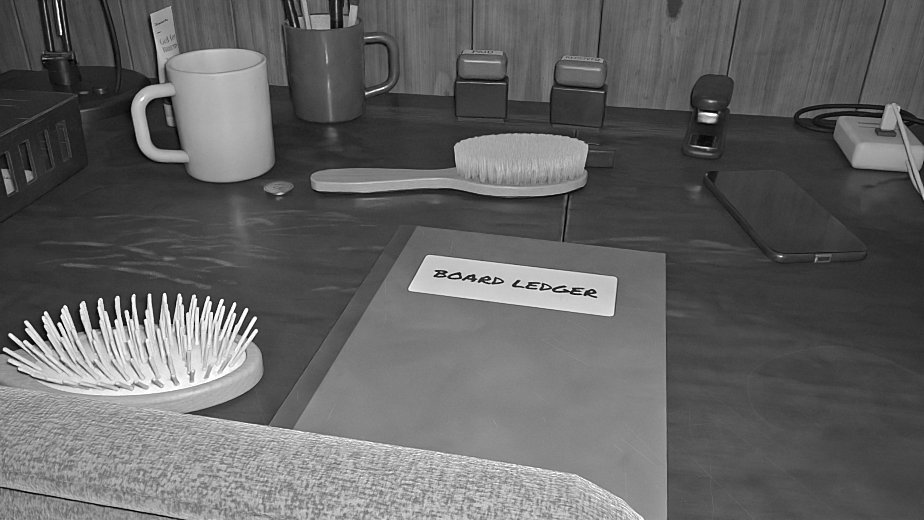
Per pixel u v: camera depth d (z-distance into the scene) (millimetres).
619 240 585
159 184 666
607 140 771
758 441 395
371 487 168
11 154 596
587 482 172
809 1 797
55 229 591
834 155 743
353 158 722
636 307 477
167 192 652
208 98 629
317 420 384
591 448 369
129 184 665
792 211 612
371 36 798
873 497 363
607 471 356
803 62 826
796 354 461
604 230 599
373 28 885
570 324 460
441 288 494
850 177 696
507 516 162
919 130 807
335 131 785
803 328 485
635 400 400
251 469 172
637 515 172
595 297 487
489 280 503
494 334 450
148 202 634
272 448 177
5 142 588
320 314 493
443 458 176
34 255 555
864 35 803
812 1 796
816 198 656
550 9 842
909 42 799
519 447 369
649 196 656
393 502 165
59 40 956
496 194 644
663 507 337
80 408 189
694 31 829
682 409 416
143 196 644
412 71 901
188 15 913
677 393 428
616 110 853
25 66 980
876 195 662
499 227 602
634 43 845
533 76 880
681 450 389
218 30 916
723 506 357
